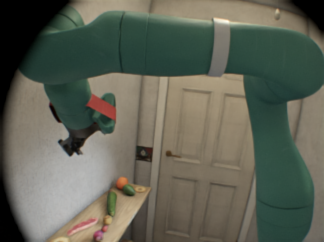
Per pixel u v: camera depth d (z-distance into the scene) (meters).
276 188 0.218
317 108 0.943
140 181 1.388
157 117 1.263
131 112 1.142
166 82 1.210
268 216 0.230
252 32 0.158
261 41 0.159
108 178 0.943
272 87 0.199
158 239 1.474
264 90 0.215
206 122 1.242
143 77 1.235
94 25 0.138
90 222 0.636
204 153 1.285
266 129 0.245
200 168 1.310
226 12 1.082
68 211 0.622
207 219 1.391
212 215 1.372
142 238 1.491
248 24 0.162
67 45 0.135
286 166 0.220
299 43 0.163
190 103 1.234
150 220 1.429
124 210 0.777
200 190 1.342
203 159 1.294
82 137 0.333
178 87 1.220
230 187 1.320
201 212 1.376
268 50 0.160
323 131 0.871
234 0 1.057
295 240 0.216
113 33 0.144
